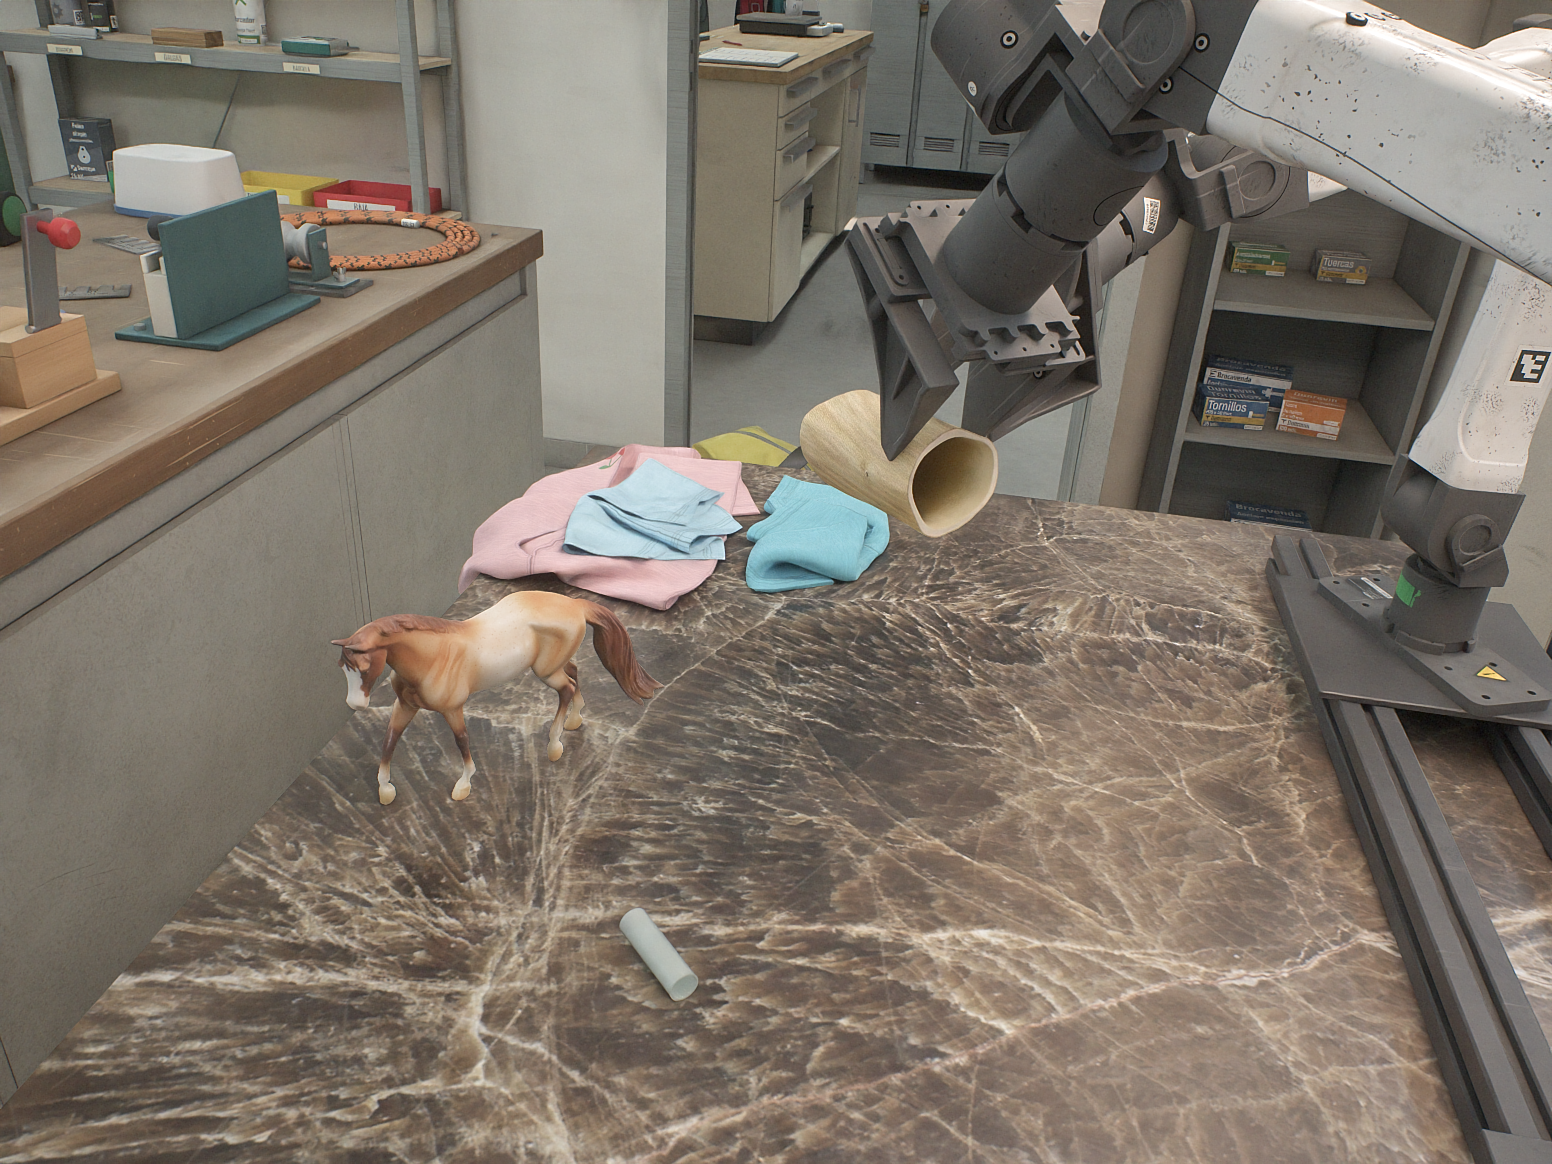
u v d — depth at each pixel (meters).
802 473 1.357
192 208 1.731
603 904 0.748
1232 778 0.894
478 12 2.772
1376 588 1.051
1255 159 0.751
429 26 2.809
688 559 1.142
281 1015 0.661
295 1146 0.592
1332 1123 0.633
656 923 0.736
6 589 0.924
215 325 1.304
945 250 0.623
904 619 1.078
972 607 1.104
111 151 3.033
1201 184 0.755
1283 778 0.897
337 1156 0.588
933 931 0.741
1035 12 0.549
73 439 1.037
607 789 0.847
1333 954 0.741
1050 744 0.921
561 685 0.847
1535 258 0.424
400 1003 0.672
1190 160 0.762
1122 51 0.499
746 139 3.975
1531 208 0.421
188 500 1.120
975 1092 0.639
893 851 0.804
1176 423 2.506
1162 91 0.499
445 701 0.782
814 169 4.755
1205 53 0.482
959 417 3.751
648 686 0.889
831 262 5.432
